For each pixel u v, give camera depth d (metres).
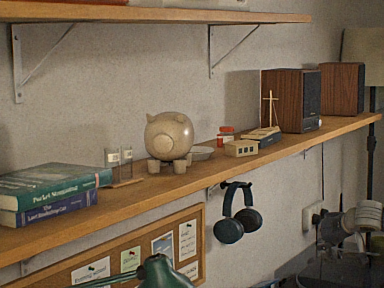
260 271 2.212
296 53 2.327
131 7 1.116
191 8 1.311
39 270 1.313
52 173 1.151
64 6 0.980
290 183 2.370
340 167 2.813
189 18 1.271
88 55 1.401
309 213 2.471
